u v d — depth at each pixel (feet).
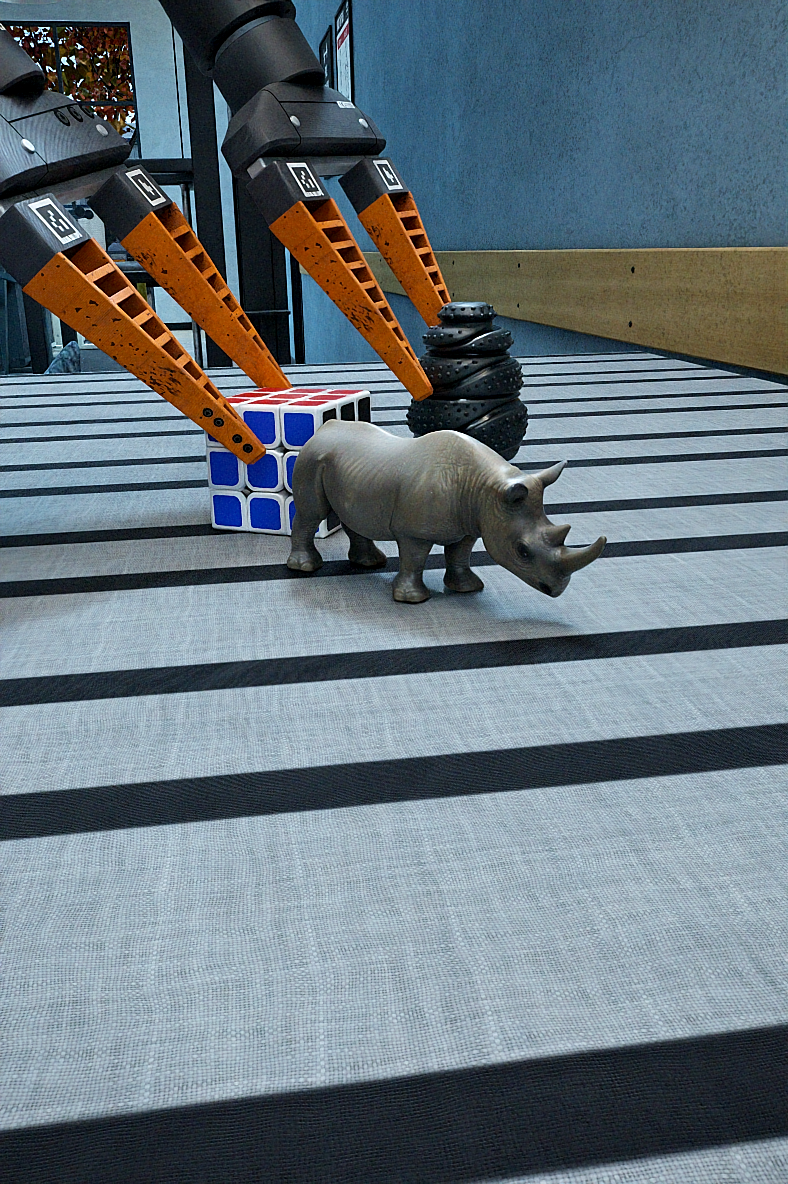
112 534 1.537
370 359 14.630
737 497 1.674
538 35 6.508
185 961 0.605
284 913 0.647
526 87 6.820
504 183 7.480
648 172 5.050
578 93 5.899
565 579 1.116
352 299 1.698
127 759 0.849
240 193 10.585
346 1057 0.530
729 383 3.027
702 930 0.622
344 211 16.212
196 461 2.064
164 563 1.386
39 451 2.208
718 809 0.754
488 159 7.851
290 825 0.746
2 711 0.945
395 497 1.167
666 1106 0.496
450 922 0.635
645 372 3.331
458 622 1.143
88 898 0.667
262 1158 0.472
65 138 1.402
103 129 1.512
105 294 1.305
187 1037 0.546
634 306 5.181
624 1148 0.473
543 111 6.520
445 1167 0.466
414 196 10.721
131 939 0.626
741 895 0.655
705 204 4.499
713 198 4.424
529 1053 0.530
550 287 6.442
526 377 3.272
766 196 4.006
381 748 0.858
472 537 1.219
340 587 1.271
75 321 1.317
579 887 0.666
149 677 1.013
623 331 5.344
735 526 1.504
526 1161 0.468
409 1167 0.466
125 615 1.189
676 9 4.633
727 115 4.256
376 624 1.143
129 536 1.524
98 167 1.519
